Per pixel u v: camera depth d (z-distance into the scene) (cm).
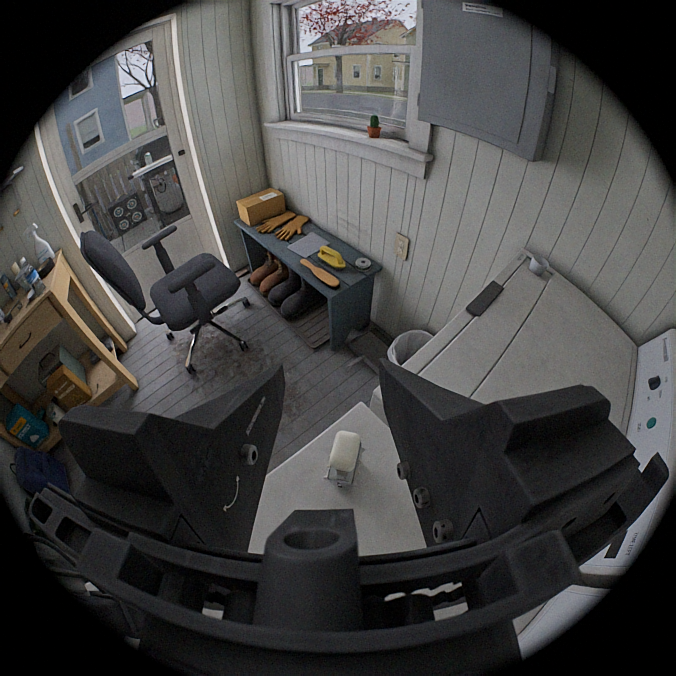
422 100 55.9
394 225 112.9
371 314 168.6
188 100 95.7
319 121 109.0
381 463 37.6
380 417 48.5
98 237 83.2
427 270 113.4
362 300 146.1
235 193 161.3
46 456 87.2
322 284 125.5
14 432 72.6
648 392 33.9
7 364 60.2
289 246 143.0
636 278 42.2
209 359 156.8
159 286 132.8
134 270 152.7
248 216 152.5
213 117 113.8
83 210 100.2
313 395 143.4
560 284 60.0
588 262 55.1
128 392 141.7
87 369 131.6
